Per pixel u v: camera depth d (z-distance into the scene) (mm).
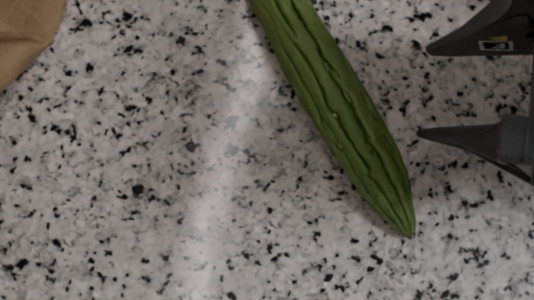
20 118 489
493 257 473
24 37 496
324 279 469
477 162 487
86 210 476
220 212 477
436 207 480
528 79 501
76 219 474
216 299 465
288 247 473
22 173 480
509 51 430
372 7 511
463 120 494
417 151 488
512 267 472
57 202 477
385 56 503
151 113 491
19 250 469
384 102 495
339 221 477
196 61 500
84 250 470
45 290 464
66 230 473
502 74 502
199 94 494
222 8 509
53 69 497
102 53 500
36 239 471
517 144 330
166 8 508
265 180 482
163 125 489
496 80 500
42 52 500
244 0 510
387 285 468
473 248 474
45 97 492
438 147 489
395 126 492
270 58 501
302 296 466
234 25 506
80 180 480
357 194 481
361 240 474
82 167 482
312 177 483
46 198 477
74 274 466
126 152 485
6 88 493
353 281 469
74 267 467
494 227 478
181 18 506
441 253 473
